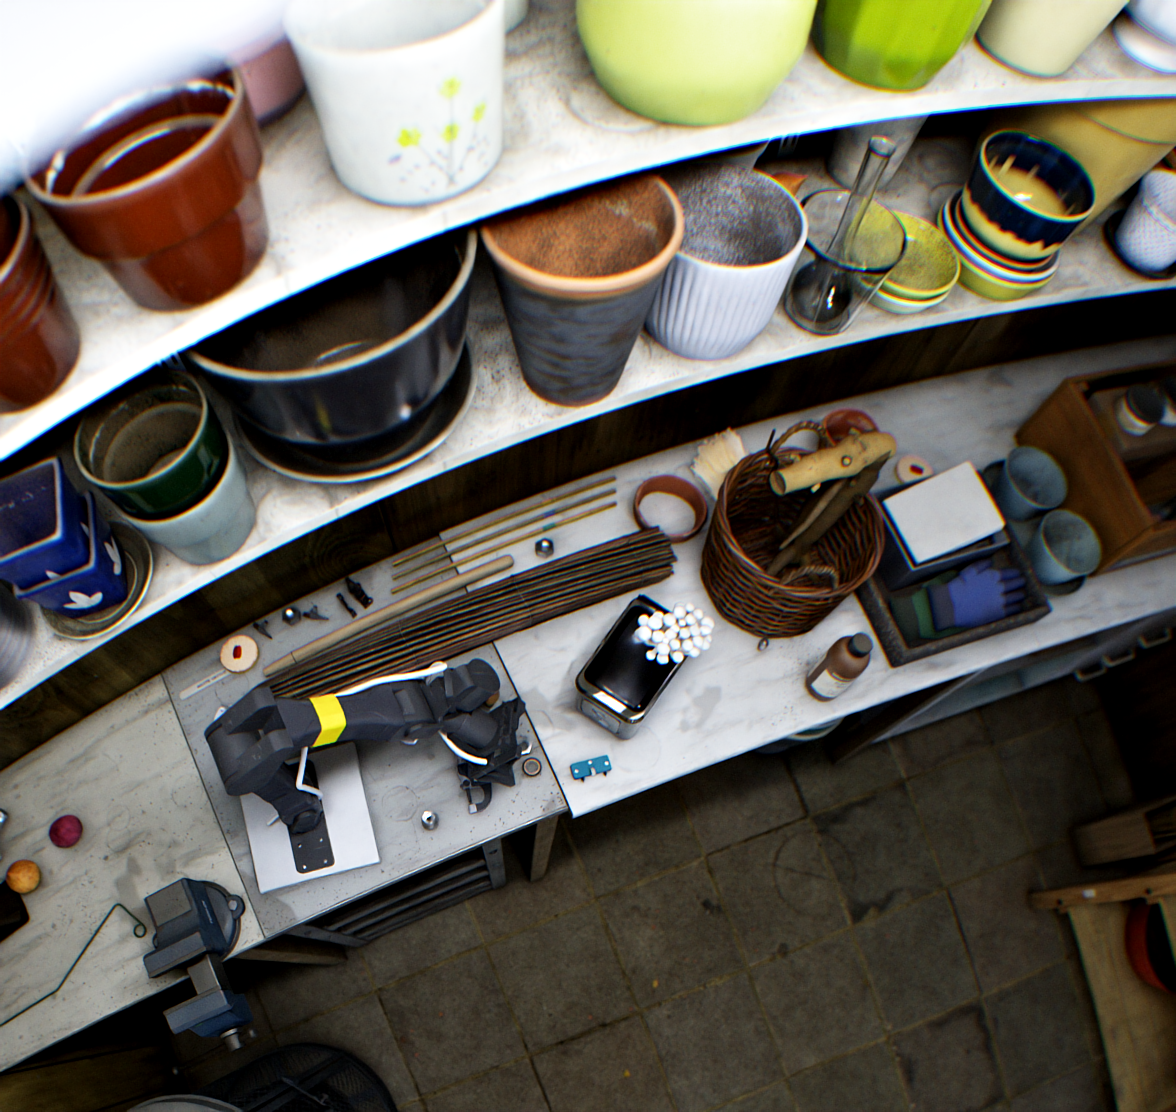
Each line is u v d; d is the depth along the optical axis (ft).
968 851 6.462
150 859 4.560
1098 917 5.758
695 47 0.832
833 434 3.462
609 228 1.544
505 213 1.484
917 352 3.078
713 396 3.286
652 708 3.970
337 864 4.325
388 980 7.537
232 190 0.998
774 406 3.467
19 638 2.313
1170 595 3.265
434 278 1.705
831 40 0.882
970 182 1.392
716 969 7.036
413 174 1.076
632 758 4.027
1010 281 1.587
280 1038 7.777
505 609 3.758
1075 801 6.175
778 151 1.702
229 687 4.336
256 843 4.380
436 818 4.184
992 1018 6.625
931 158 1.617
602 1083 7.343
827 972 6.864
